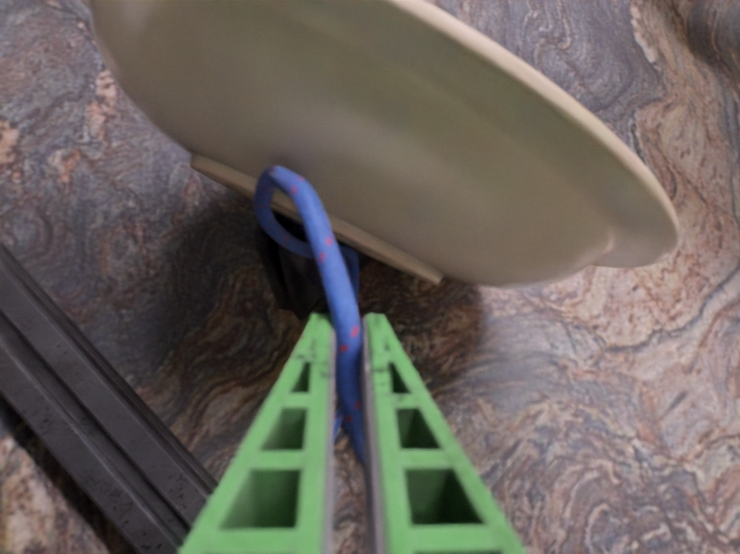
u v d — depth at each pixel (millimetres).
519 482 313
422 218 148
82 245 331
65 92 360
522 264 168
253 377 317
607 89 399
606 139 118
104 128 355
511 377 330
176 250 335
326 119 128
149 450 263
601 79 401
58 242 330
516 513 308
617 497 315
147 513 255
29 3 378
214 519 66
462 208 142
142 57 146
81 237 332
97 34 165
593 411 328
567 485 315
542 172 137
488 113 125
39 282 322
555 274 183
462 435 318
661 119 395
